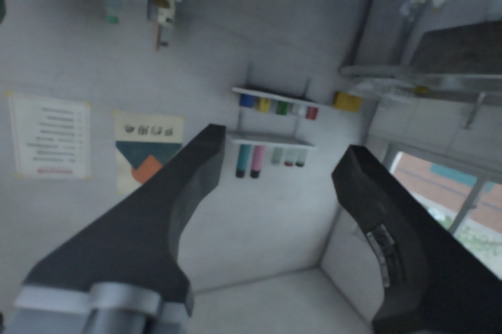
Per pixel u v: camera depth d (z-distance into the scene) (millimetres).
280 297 1956
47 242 1238
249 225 1795
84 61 1012
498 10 985
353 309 1982
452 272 71
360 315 1937
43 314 52
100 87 1072
